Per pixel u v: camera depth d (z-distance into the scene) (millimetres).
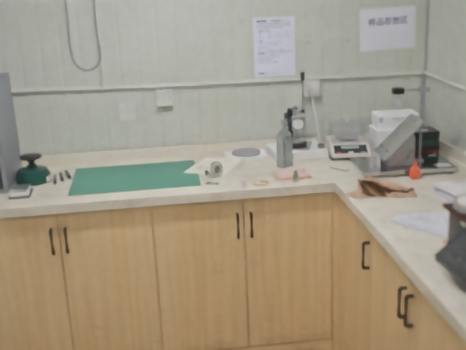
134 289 3192
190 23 3510
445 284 2108
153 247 3142
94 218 3066
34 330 3190
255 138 3733
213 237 3164
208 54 3567
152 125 3641
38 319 3176
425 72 3699
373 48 3665
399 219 2640
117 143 3647
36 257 3086
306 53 3630
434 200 2841
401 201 2846
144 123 3634
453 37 3369
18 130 3563
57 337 3215
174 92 3604
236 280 3243
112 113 3596
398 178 3146
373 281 2750
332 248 3257
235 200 3123
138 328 3254
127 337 3261
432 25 3607
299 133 3755
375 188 2946
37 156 3267
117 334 3249
